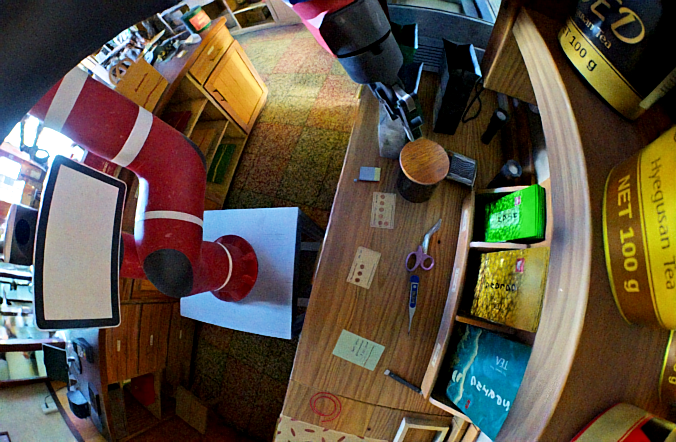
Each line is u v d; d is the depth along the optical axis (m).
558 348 0.062
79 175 0.218
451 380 0.389
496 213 0.406
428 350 0.465
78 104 0.156
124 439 0.710
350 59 0.215
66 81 0.122
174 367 1.334
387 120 0.416
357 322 0.509
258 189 1.656
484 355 0.325
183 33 1.019
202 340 1.543
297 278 0.682
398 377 0.461
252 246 0.682
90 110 0.177
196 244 0.373
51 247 0.168
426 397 0.391
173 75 0.881
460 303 0.461
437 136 0.547
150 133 0.287
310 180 1.585
